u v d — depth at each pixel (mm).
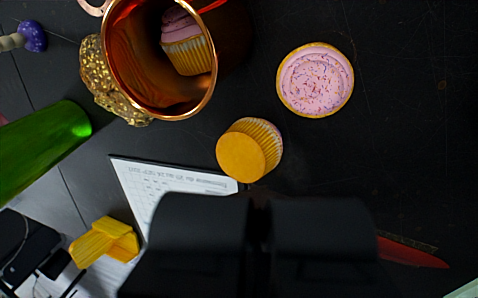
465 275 294
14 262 2254
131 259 551
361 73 217
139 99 193
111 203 483
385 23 191
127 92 189
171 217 51
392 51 199
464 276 295
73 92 353
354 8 193
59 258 2926
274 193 96
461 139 215
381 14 188
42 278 4477
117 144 381
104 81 267
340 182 285
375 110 230
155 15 206
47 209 620
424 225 276
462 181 235
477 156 218
